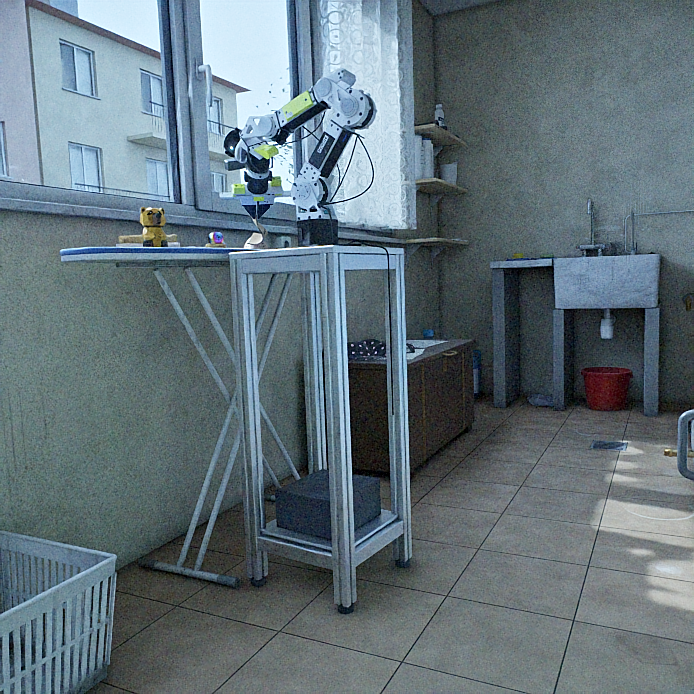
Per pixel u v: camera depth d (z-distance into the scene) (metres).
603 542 1.873
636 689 1.214
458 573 1.713
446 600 1.573
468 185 4.153
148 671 1.329
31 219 1.553
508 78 3.968
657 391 3.413
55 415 1.623
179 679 1.298
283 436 2.589
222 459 2.236
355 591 1.541
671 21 3.551
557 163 3.898
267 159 1.671
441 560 1.795
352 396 2.527
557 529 1.980
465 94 4.096
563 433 3.146
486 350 4.225
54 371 1.618
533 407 3.775
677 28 3.543
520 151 3.986
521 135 3.973
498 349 3.765
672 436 3.014
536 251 4.012
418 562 1.788
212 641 1.432
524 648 1.360
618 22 3.667
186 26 2.092
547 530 1.975
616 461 2.659
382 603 1.570
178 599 1.629
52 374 1.613
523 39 3.904
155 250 1.481
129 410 1.846
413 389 2.494
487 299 4.183
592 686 1.228
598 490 2.315
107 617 1.307
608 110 3.741
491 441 3.047
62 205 1.591
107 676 1.317
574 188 3.872
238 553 1.893
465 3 3.956
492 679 1.261
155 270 1.699
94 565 1.321
